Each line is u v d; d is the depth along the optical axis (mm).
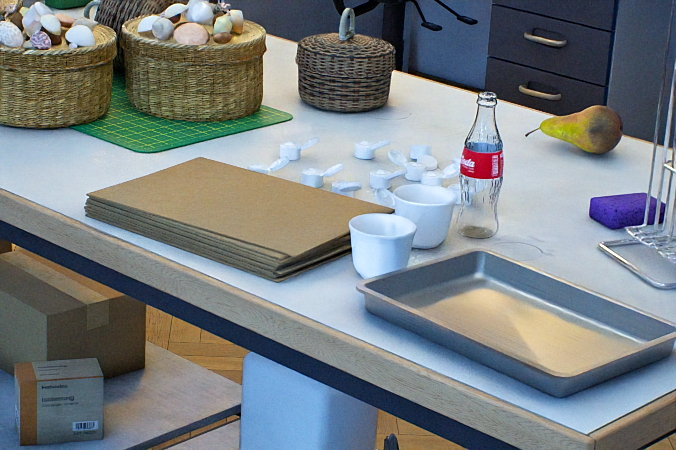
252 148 2351
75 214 2057
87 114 2395
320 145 2383
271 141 2387
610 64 4281
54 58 2332
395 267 1891
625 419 1611
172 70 2418
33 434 2883
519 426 1614
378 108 2579
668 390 1677
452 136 2460
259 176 2141
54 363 2917
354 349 1745
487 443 1726
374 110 2568
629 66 4345
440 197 2039
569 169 2344
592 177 2316
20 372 2876
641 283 1949
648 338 1780
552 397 1647
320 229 1969
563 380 1622
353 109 2538
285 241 1925
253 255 1904
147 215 1995
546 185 2271
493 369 1700
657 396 1663
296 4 5432
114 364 3152
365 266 1892
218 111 2443
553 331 1799
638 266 2001
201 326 1996
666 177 2335
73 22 2445
